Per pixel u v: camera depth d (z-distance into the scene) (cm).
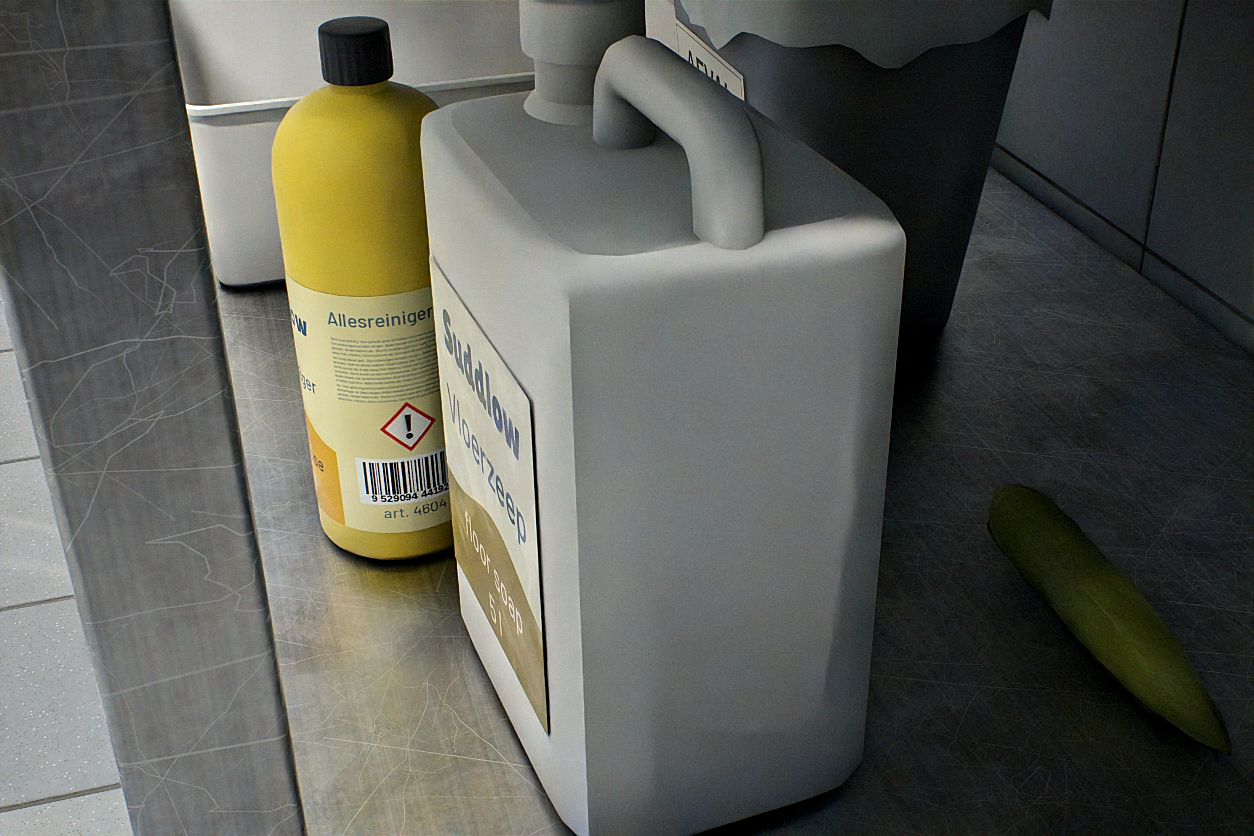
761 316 48.2
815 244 48.4
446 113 58.8
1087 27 107.9
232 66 122.7
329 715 65.5
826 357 50.0
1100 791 61.0
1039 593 69.8
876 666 67.7
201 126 95.0
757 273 47.5
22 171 25.3
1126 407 86.9
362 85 65.3
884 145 84.2
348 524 74.1
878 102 82.5
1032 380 89.7
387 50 65.6
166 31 25.0
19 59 24.5
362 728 64.7
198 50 121.4
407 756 63.2
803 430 51.1
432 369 70.2
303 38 123.4
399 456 71.6
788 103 81.9
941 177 86.6
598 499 49.8
